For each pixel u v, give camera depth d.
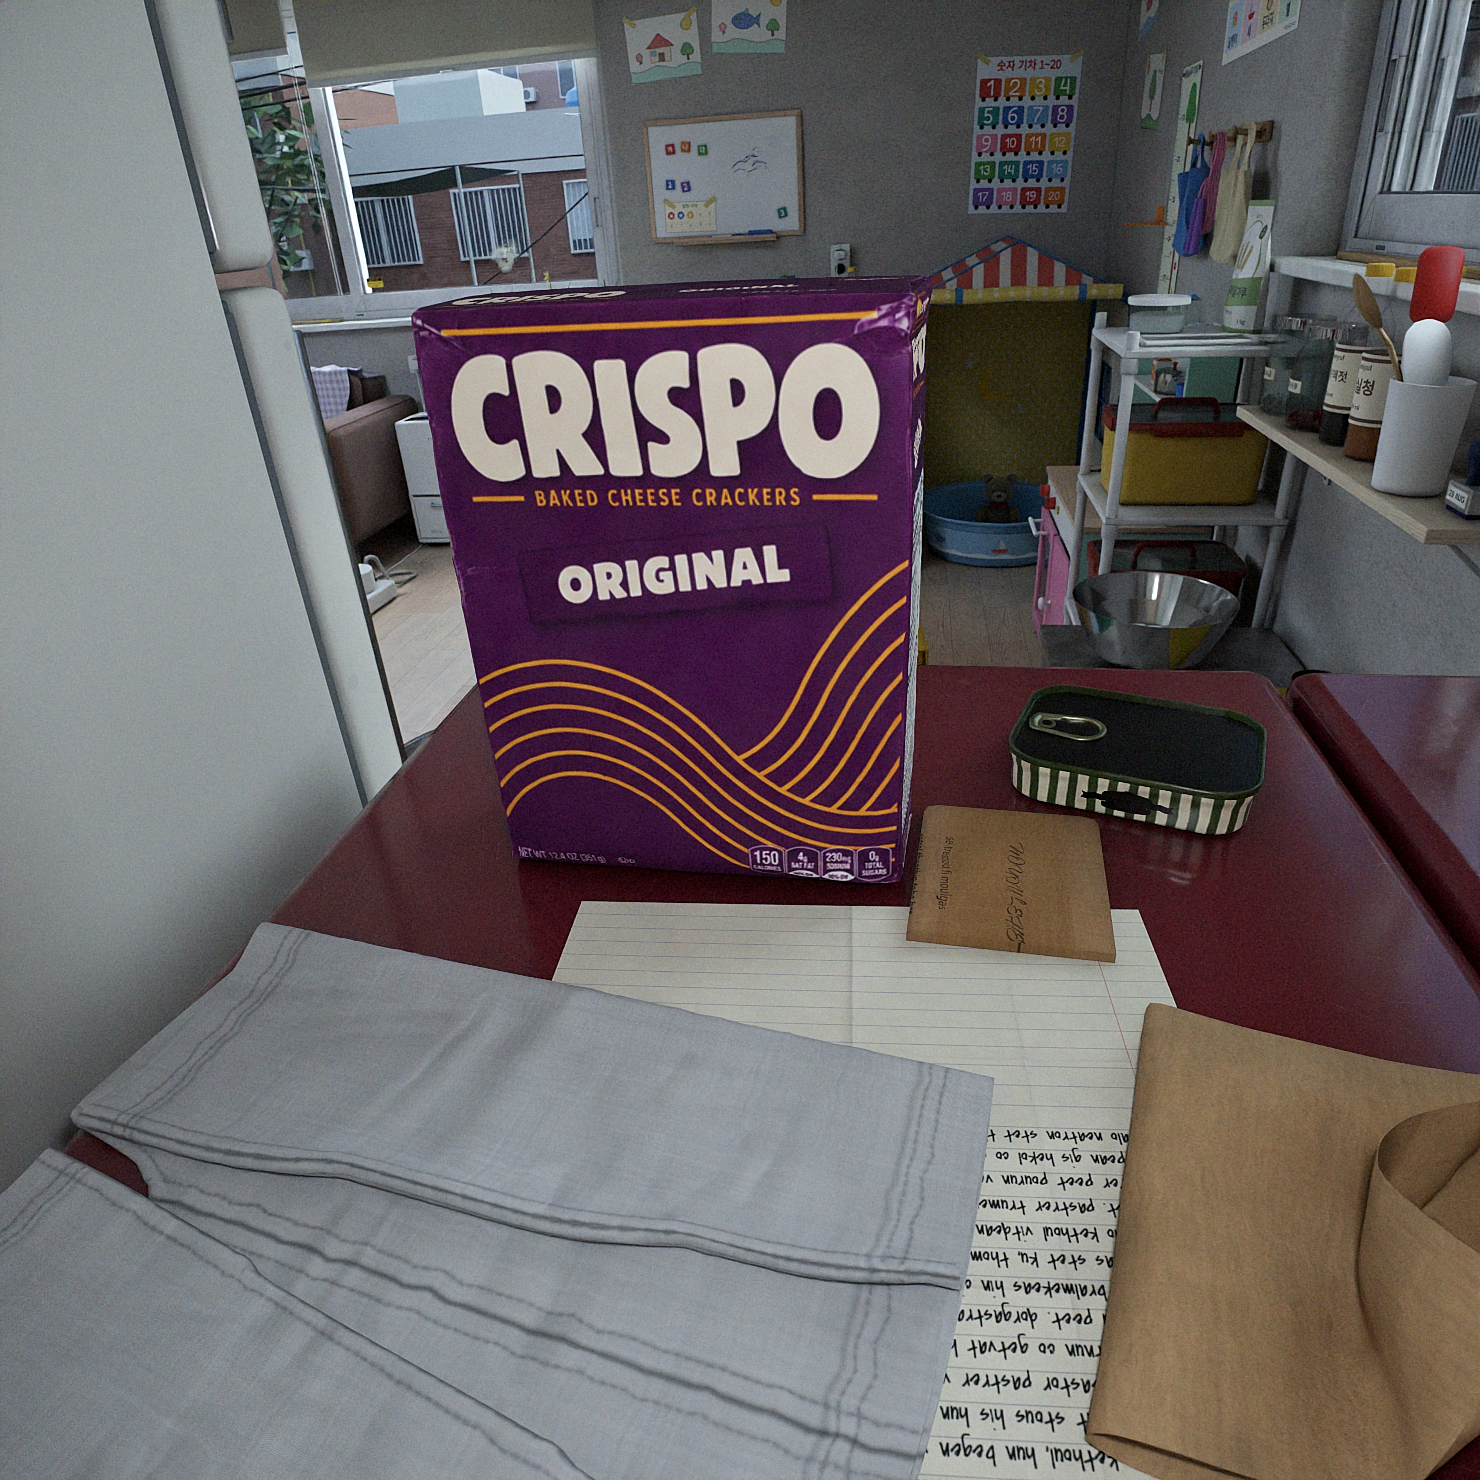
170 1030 0.322
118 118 0.403
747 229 3.685
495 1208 0.249
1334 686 0.500
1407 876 0.364
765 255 3.732
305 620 0.554
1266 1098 0.253
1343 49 1.580
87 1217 0.255
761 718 0.340
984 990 0.321
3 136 0.350
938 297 3.024
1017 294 2.986
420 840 0.420
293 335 0.536
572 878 0.390
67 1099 0.396
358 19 3.517
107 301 0.404
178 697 0.456
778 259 3.732
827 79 3.411
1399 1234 0.193
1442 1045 0.289
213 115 0.461
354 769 0.619
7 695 0.365
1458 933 0.350
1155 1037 0.281
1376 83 1.566
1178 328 1.828
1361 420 1.263
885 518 0.302
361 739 0.622
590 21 3.416
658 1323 0.227
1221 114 2.208
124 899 0.426
